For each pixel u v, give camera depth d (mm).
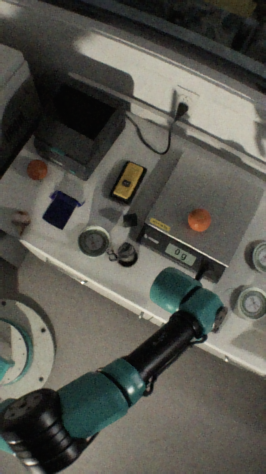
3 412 532
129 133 1211
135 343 1873
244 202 1105
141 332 1889
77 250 1102
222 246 1067
